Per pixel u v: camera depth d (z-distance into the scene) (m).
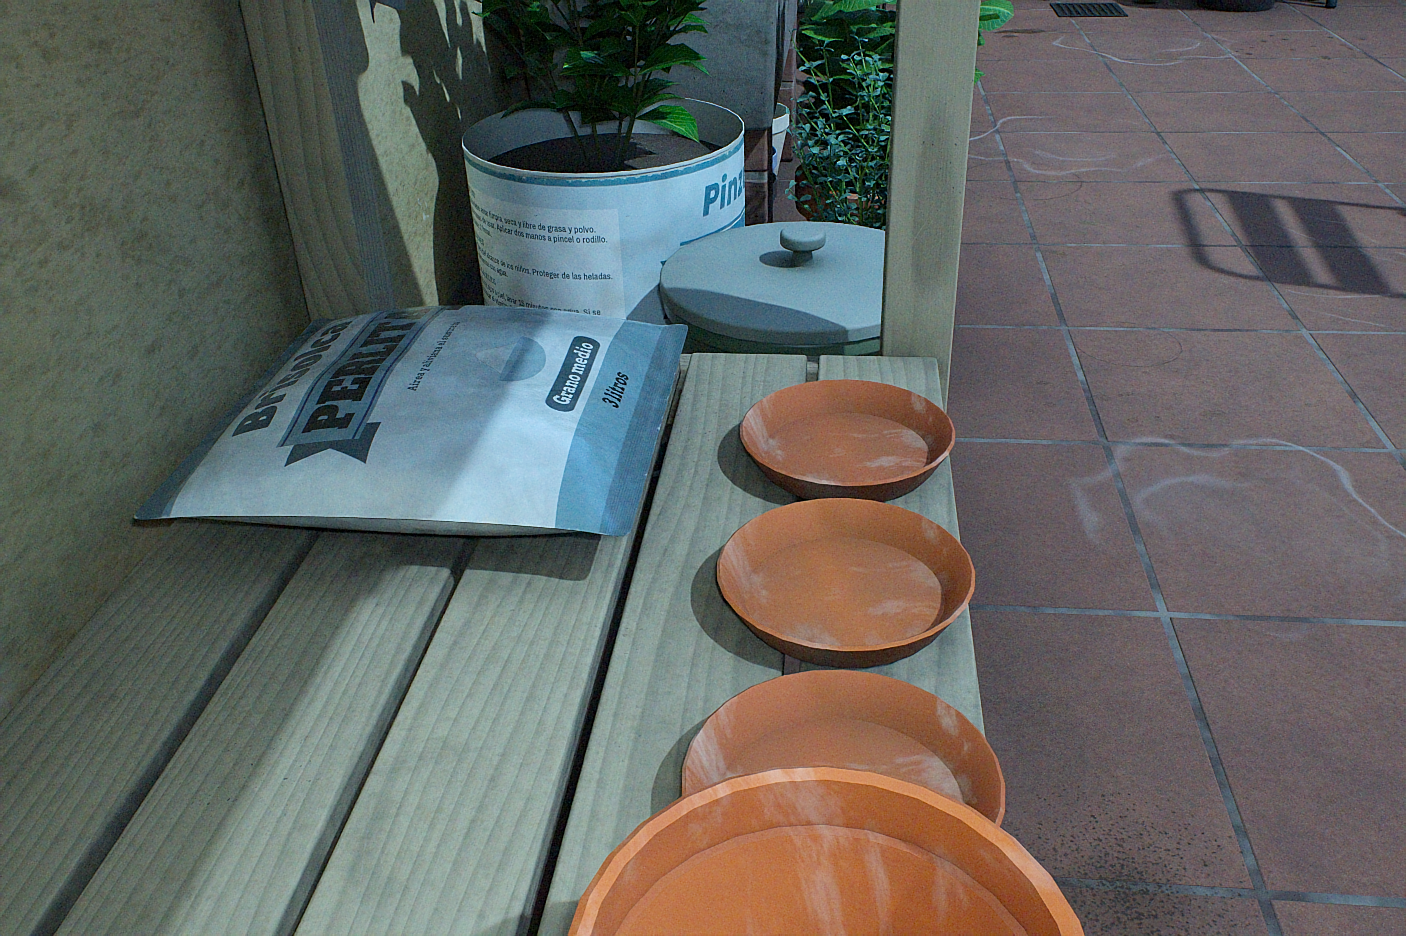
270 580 0.659
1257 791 0.878
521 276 1.177
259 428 0.676
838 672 0.547
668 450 0.767
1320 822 0.851
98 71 0.676
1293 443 1.296
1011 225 1.887
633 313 1.174
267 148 0.876
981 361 1.485
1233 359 1.471
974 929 0.351
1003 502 1.214
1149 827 0.852
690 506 0.710
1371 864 0.819
